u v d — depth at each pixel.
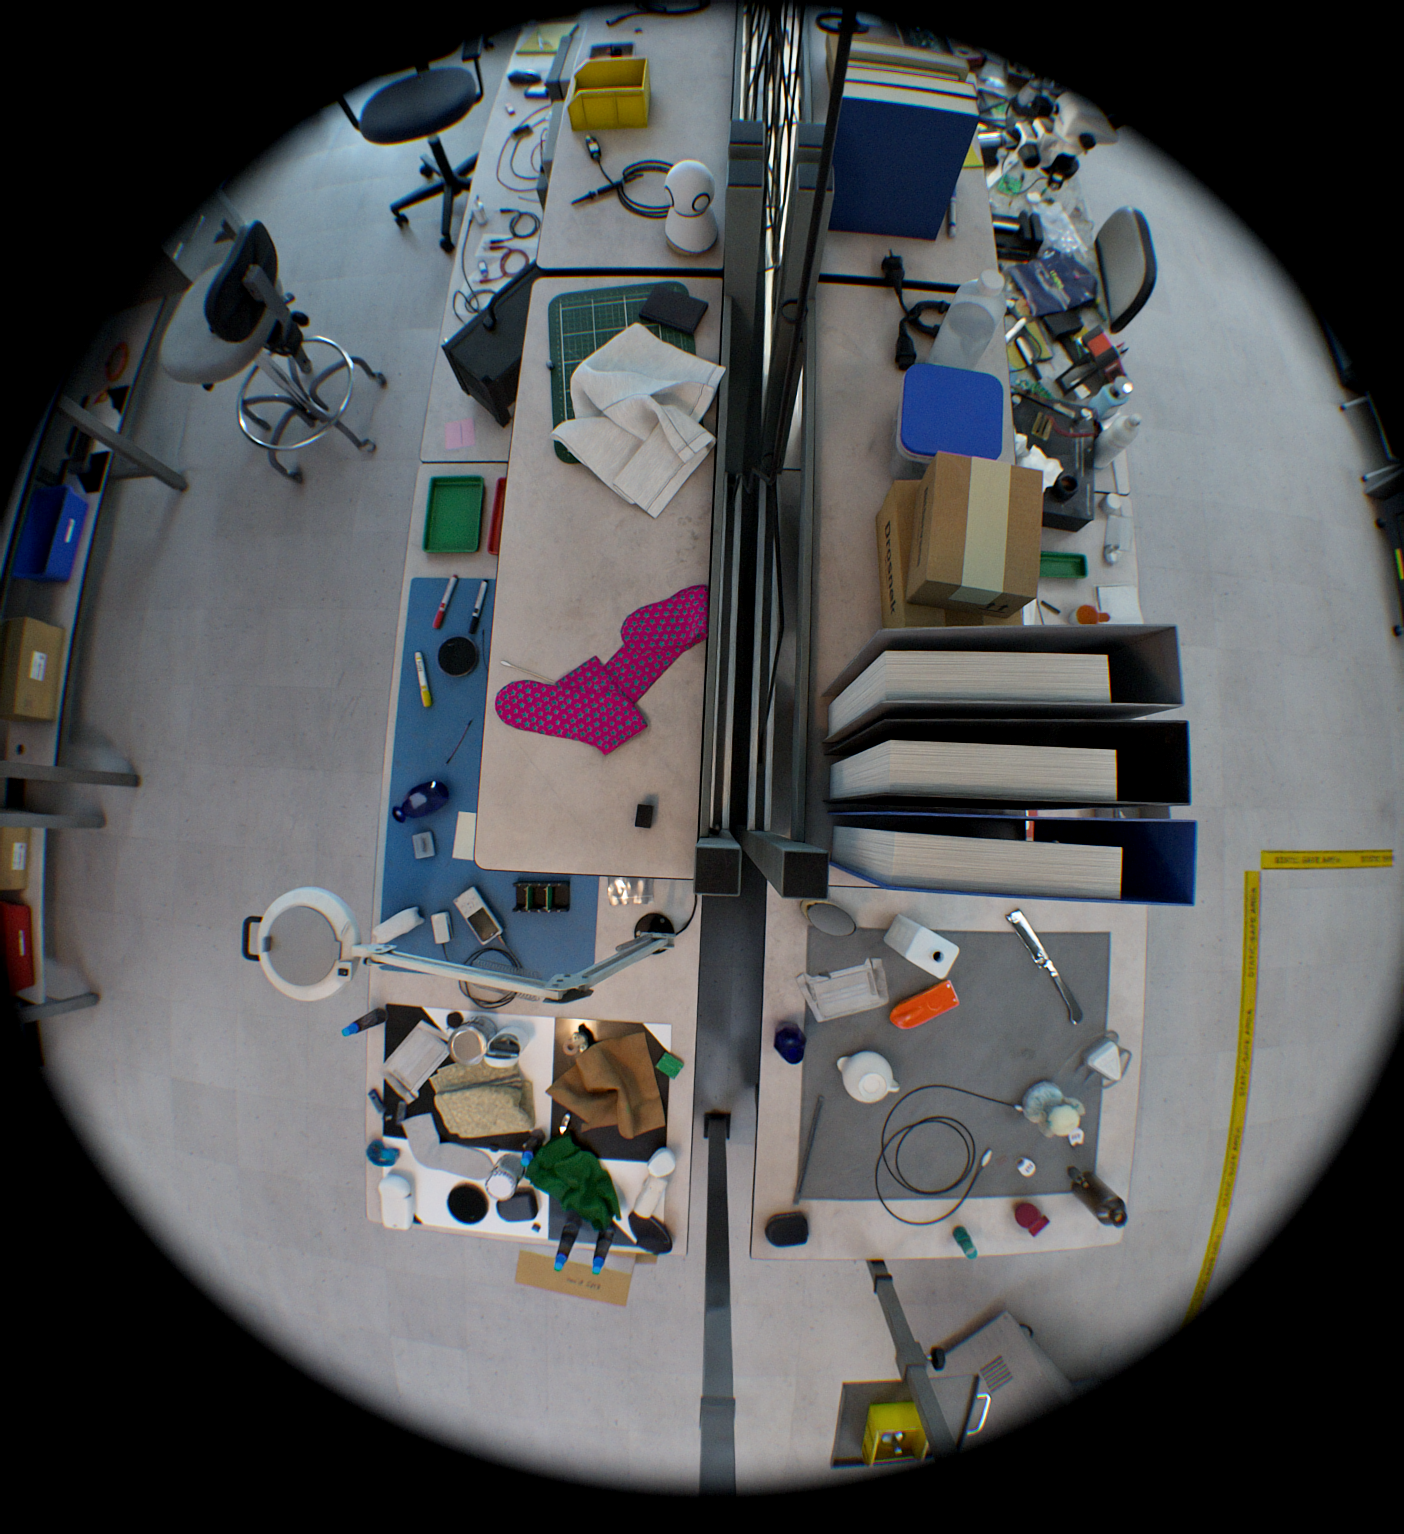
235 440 2.439
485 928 1.403
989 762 0.565
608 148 0.985
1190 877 0.545
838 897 1.436
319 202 2.573
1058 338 1.565
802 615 0.869
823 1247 1.353
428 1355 2.058
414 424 2.433
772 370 1.136
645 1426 2.026
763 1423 2.025
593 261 0.958
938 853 0.557
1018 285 1.598
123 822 2.276
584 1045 1.365
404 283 2.507
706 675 0.890
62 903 2.243
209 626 2.355
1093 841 0.712
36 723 2.118
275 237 2.555
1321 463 2.402
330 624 2.350
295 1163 2.140
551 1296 2.089
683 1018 1.411
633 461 0.895
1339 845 2.232
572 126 0.986
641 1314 2.081
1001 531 0.718
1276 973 2.184
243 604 2.362
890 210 0.910
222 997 2.206
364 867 2.254
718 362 0.936
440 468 1.551
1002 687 0.572
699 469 0.918
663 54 1.014
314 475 2.416
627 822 0.866
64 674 2.137
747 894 2.236
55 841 2.270
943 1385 1.022
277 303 1.729
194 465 2.431
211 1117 2.157
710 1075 2.173
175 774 2.295
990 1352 1.867
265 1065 2.179
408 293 2.501
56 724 2.117
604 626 0.895
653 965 1.423
